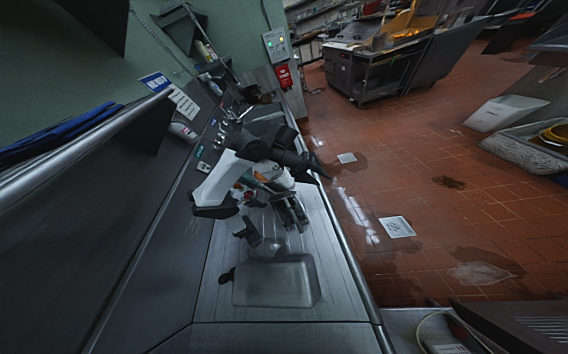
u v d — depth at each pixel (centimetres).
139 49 71.4
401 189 129.2
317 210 60.6
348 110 241.4
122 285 36.4
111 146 46.5
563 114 110.0
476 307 66.1
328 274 45.3
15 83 33.8
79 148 18.7
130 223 44.0
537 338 47.2
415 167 139.2
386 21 173.7
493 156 125.0
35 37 39.5
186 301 47.8
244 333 41.9
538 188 101.9
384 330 34.5
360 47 185.5
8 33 35.5
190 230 58.5
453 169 127.5
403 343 66.6
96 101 47.2
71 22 48.7
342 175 157.8
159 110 40.8
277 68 165.7
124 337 33.3
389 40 171.3
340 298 40.9
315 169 31.4
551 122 112.5
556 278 75.4
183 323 44.9
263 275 42.8
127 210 44.4
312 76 418.2
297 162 33.3
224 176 27.4
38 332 26.3
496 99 129.6
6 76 33.0
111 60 56.6
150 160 56.6
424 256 95.7
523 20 189.6
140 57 70.2
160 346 38.2
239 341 41.1
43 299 27.8
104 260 36.6
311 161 32.6
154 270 42.9
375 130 189.9
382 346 32.9
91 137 20.3
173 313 43.4
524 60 196.0
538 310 59.3
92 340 30.0
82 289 32.1
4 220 27.1
